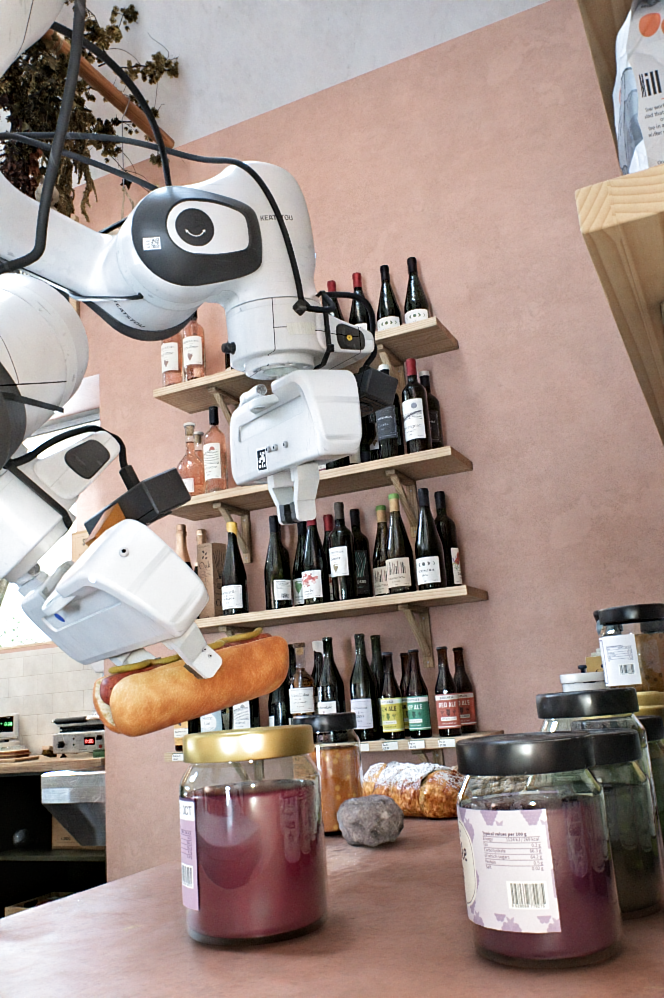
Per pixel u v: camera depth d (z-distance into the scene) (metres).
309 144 3.109
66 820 3.105
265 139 3.199
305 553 2.606
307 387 0.693
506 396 2.625
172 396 2.934
